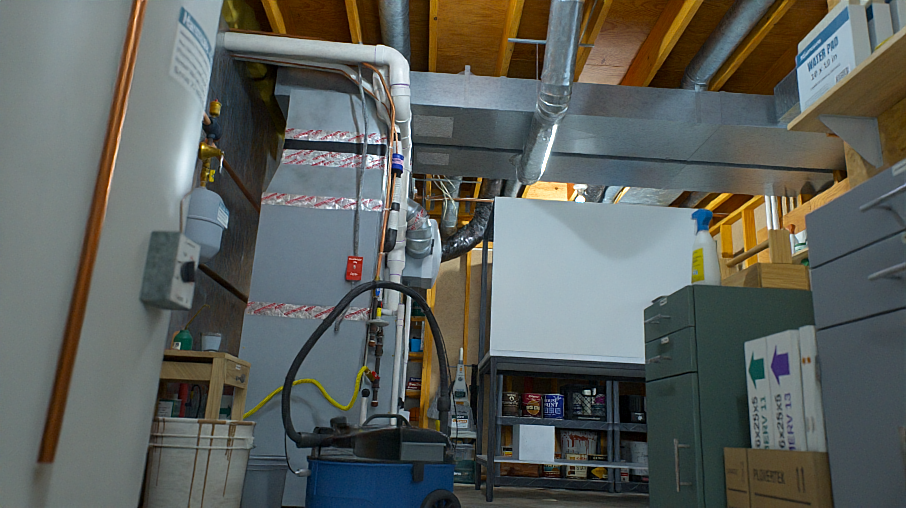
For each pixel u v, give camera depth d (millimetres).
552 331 3994
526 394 5091
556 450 5653
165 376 2355
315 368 3029
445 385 2626
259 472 2604
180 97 1268
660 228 4205
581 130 3806
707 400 1845
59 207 1042
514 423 5008
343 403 2994
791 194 4601
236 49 3297
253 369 3014
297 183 3311
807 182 4384
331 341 3066
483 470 5665
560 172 4416
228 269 3544
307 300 3113
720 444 1814
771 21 3128
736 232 5700
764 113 3686
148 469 1920
